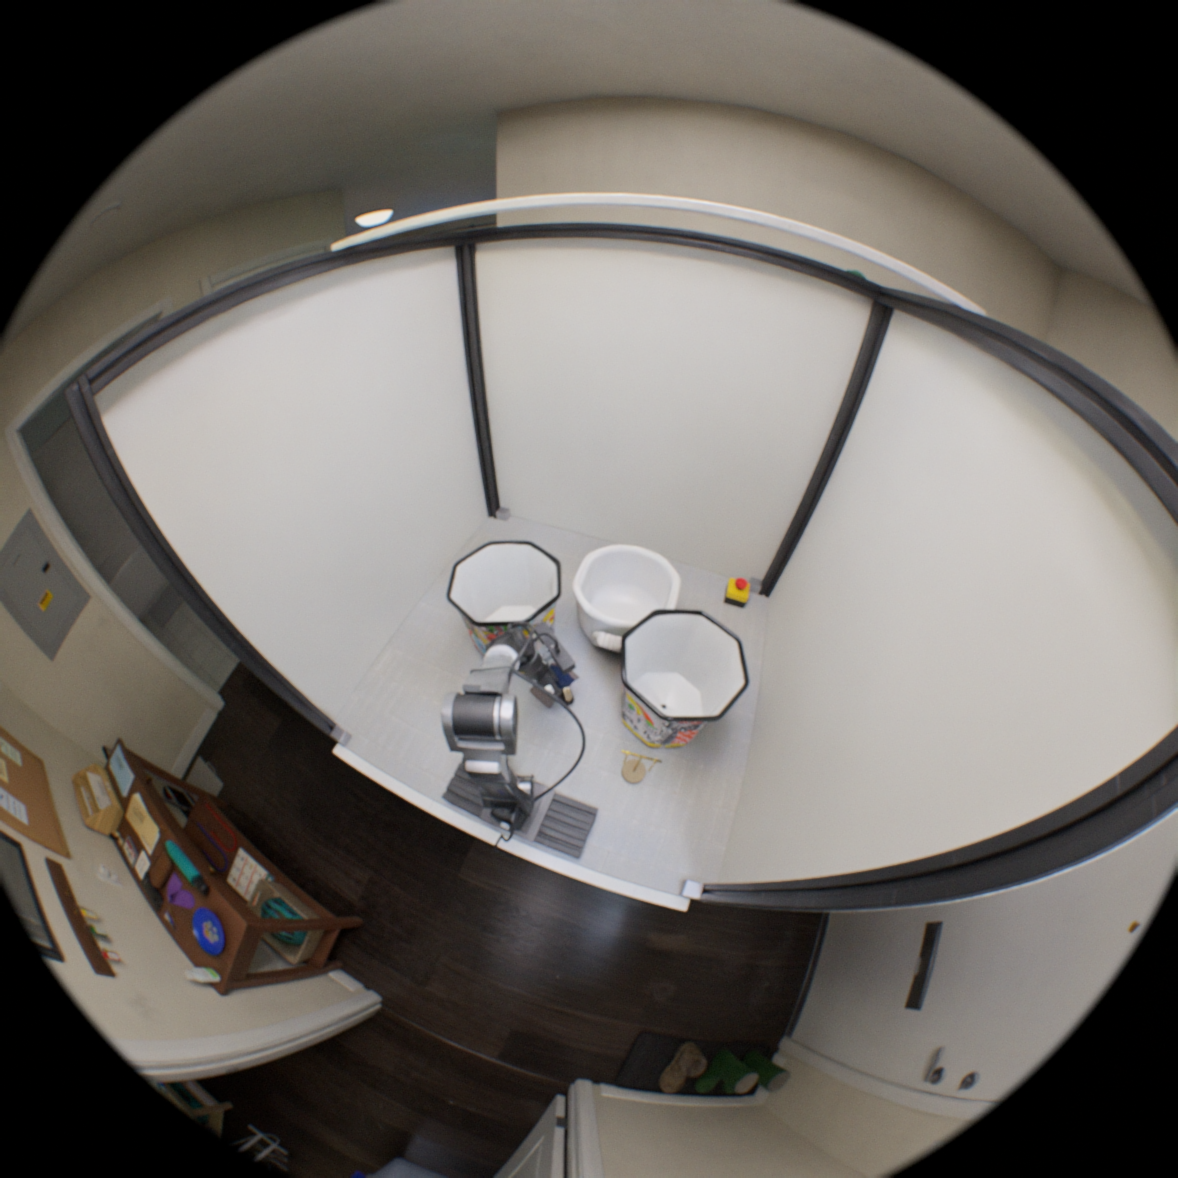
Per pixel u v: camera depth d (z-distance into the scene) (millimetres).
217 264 745
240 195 483
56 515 497
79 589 689
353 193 1204
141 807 627
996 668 221
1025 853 101
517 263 730
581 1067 819
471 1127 520
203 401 358
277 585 648
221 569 505
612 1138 384
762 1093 604
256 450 501
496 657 625
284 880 1060
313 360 531
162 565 359
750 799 764
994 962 292
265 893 958
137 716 1079
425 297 708
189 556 430
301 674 768
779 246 799
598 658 1077
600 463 1142
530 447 1181
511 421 1127
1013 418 206
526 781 650
